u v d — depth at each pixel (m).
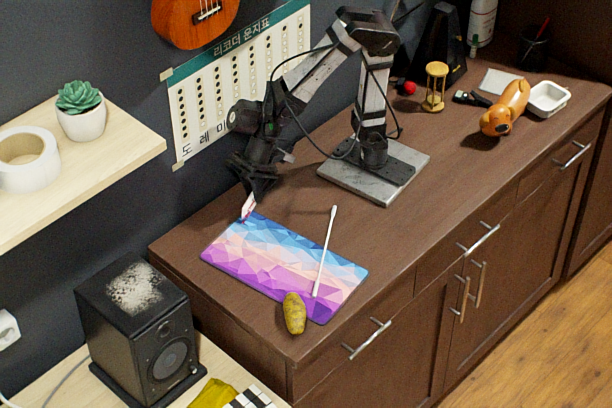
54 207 1.604
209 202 2.344
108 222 2.104
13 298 2.001
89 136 1.704
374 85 2.185
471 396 2.952
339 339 2.124
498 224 2.386
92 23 1.792
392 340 2.377
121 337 1.890
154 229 2.236
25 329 2.077
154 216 2.213
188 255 2.200
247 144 2.341
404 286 2.245
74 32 1.771
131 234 2.183
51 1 1.698
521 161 2.412
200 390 2.091
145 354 1.916
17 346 2.085
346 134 2.486
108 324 1.904
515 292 2.913
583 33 2.605
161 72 1.994
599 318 3.157
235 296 2.117
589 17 2.564
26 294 2.024
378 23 2.092
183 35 1.848
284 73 2.306
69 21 1.750
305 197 2.328
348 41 2.068
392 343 2.387
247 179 2.183
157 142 1.715
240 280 2.144
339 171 2.366
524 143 2.459
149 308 1.914
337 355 2.159
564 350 3.069
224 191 2.367
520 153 2.433
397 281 2.170
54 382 2.107
